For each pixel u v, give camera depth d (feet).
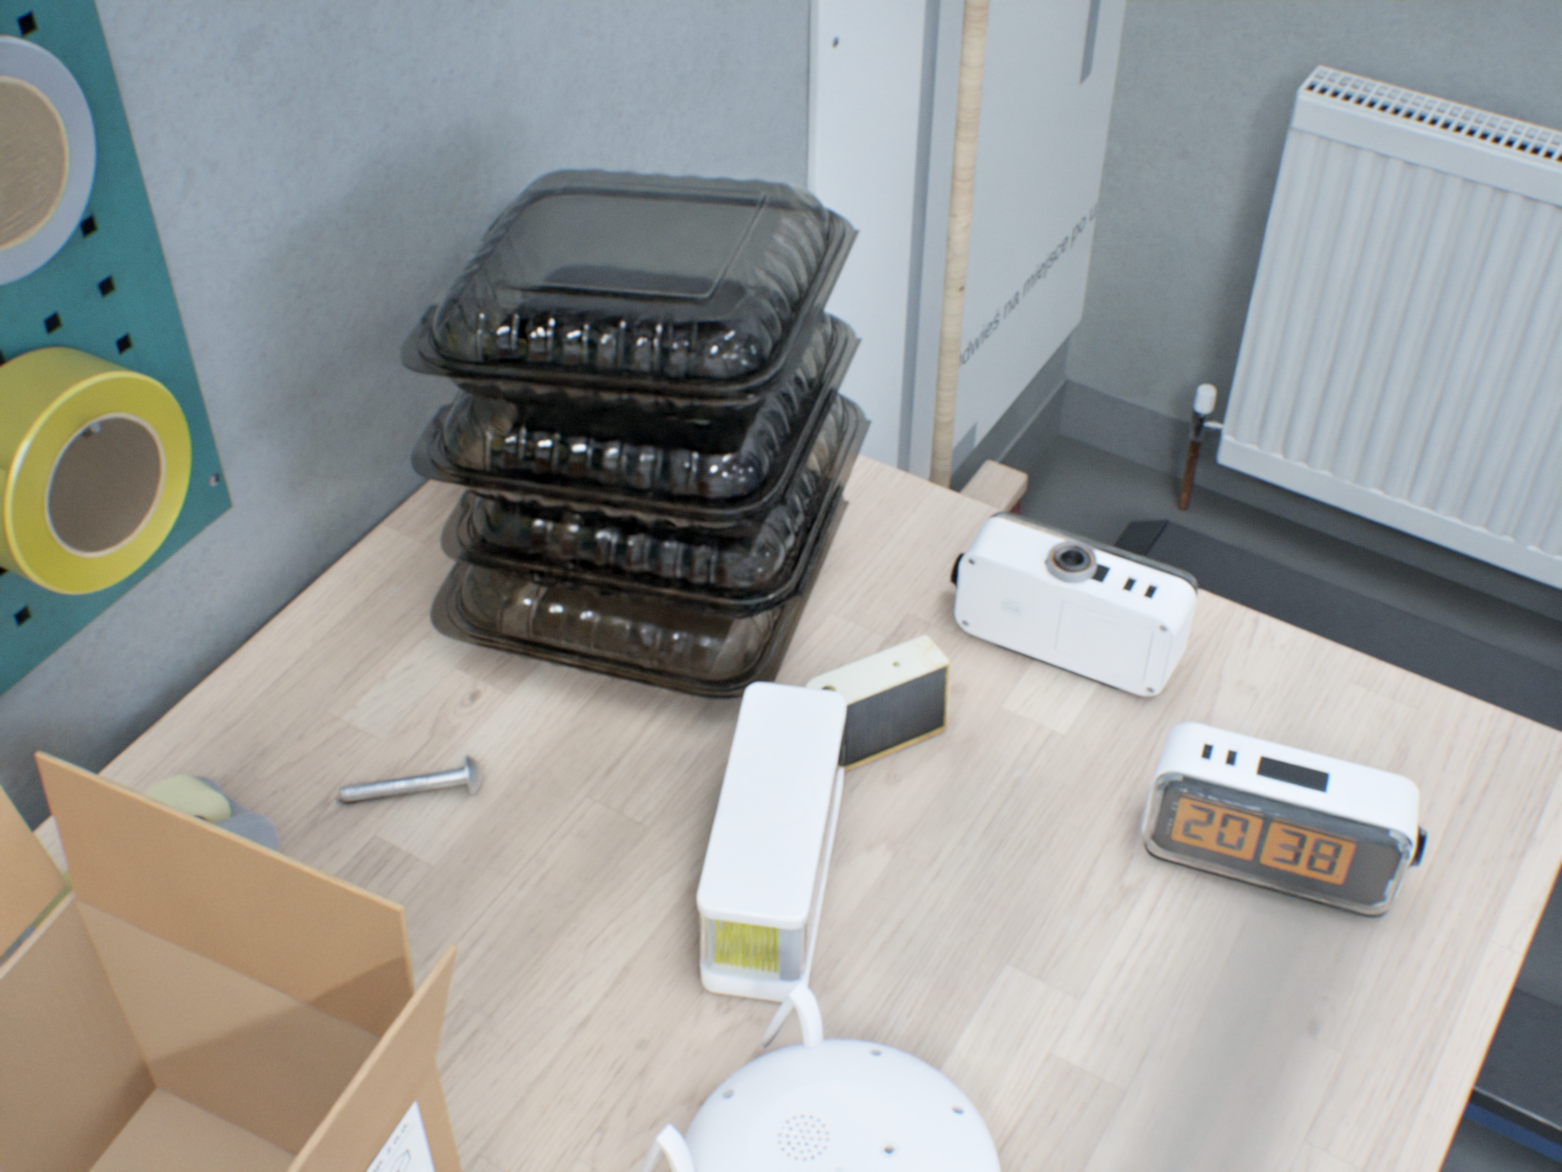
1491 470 7.467
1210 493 8.691
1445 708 3.902
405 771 3.789
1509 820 3.694
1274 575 7.781
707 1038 3.350
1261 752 3.490
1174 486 8.726
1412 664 7.423
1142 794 3.742
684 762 3.804
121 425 3.172
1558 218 6.700
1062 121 7.330
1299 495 8.449
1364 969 3.450
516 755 3.818
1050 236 7.727
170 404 3.254
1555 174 6.588
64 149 2.841
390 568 4.206
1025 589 3.867
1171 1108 3.249
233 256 3.659
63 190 2.864
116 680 3.831
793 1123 3.030
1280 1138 3.209
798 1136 3.012
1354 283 7.295
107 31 3.187
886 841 3.661
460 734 3.858
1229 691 3.937
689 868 3.616
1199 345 8.267
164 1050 3.134
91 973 2.985
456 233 4.258
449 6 3.937
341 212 3.887
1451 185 6.825
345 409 4.149
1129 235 8.112
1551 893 7.087
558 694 3.936
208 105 3.452
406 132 3.971
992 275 7.302
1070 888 3.580
